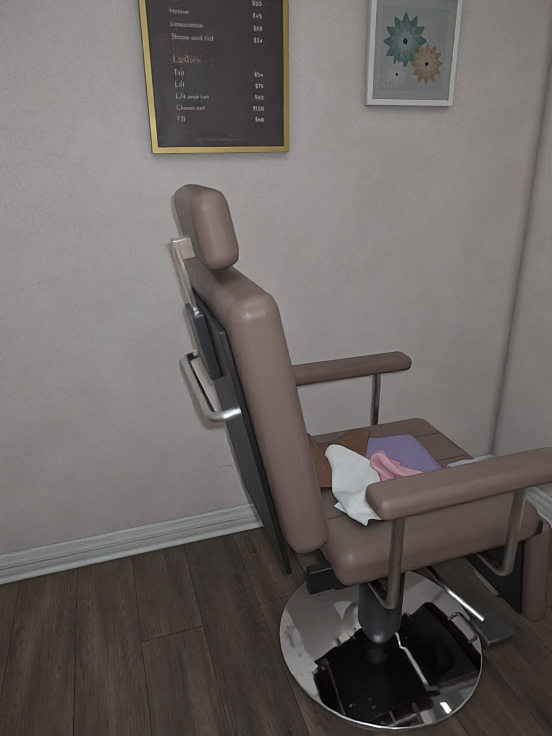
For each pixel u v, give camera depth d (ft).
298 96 5.208
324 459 4.425
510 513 4.011
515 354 7.005
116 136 4.836
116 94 4.724
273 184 5.423
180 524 6.439
